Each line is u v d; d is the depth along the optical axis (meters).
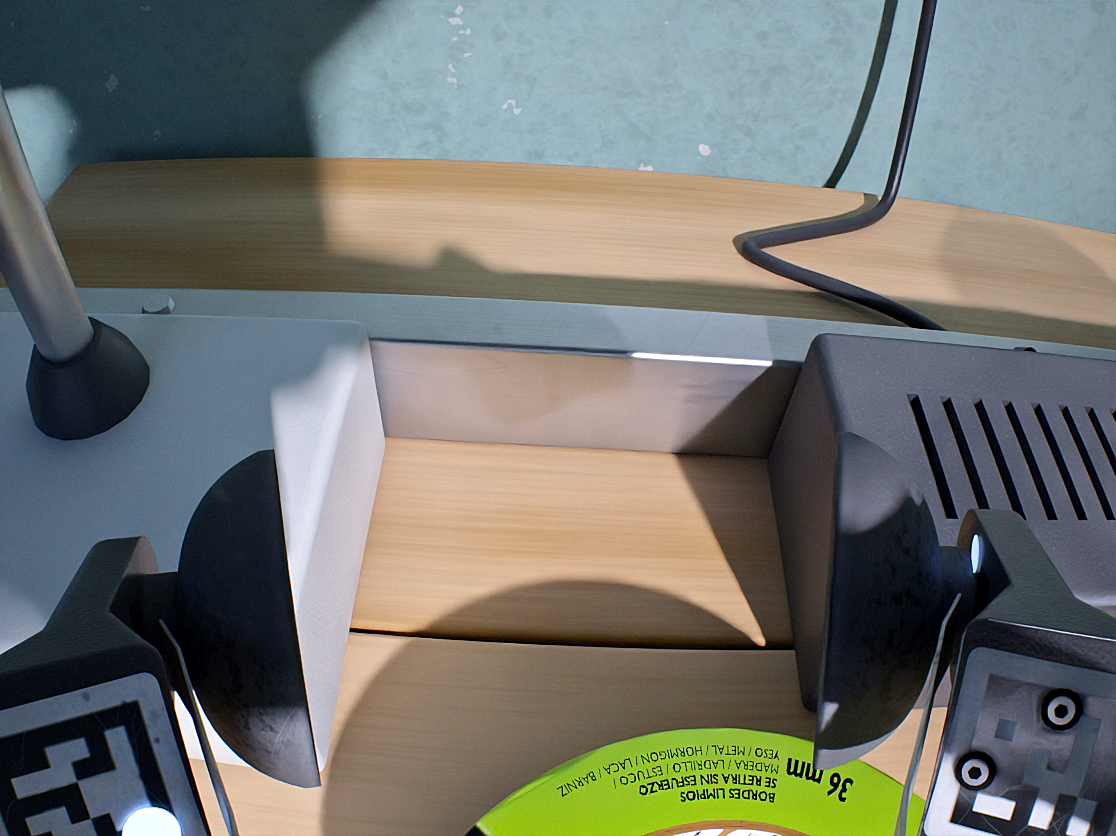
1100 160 0.352
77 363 0.162
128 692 0.058
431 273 0.290
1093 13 0.294
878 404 0.181
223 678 0.074
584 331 0.214
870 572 0.075
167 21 0.318
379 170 0.335
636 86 0.346
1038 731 0.056
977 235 0.332
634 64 0.338
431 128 0.364
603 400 0.223
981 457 0.172
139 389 0.177
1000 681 0.058
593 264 0.298
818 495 0.187
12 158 0.129
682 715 0.186
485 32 0.328
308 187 0.325
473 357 0.212
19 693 0.053
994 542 0.076
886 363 0.191
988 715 0.059
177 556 0.151
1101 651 0.053
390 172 0.334
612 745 0.144
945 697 0.180
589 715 0.186
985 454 0.173
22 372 0.181
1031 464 0.174
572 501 0.227
